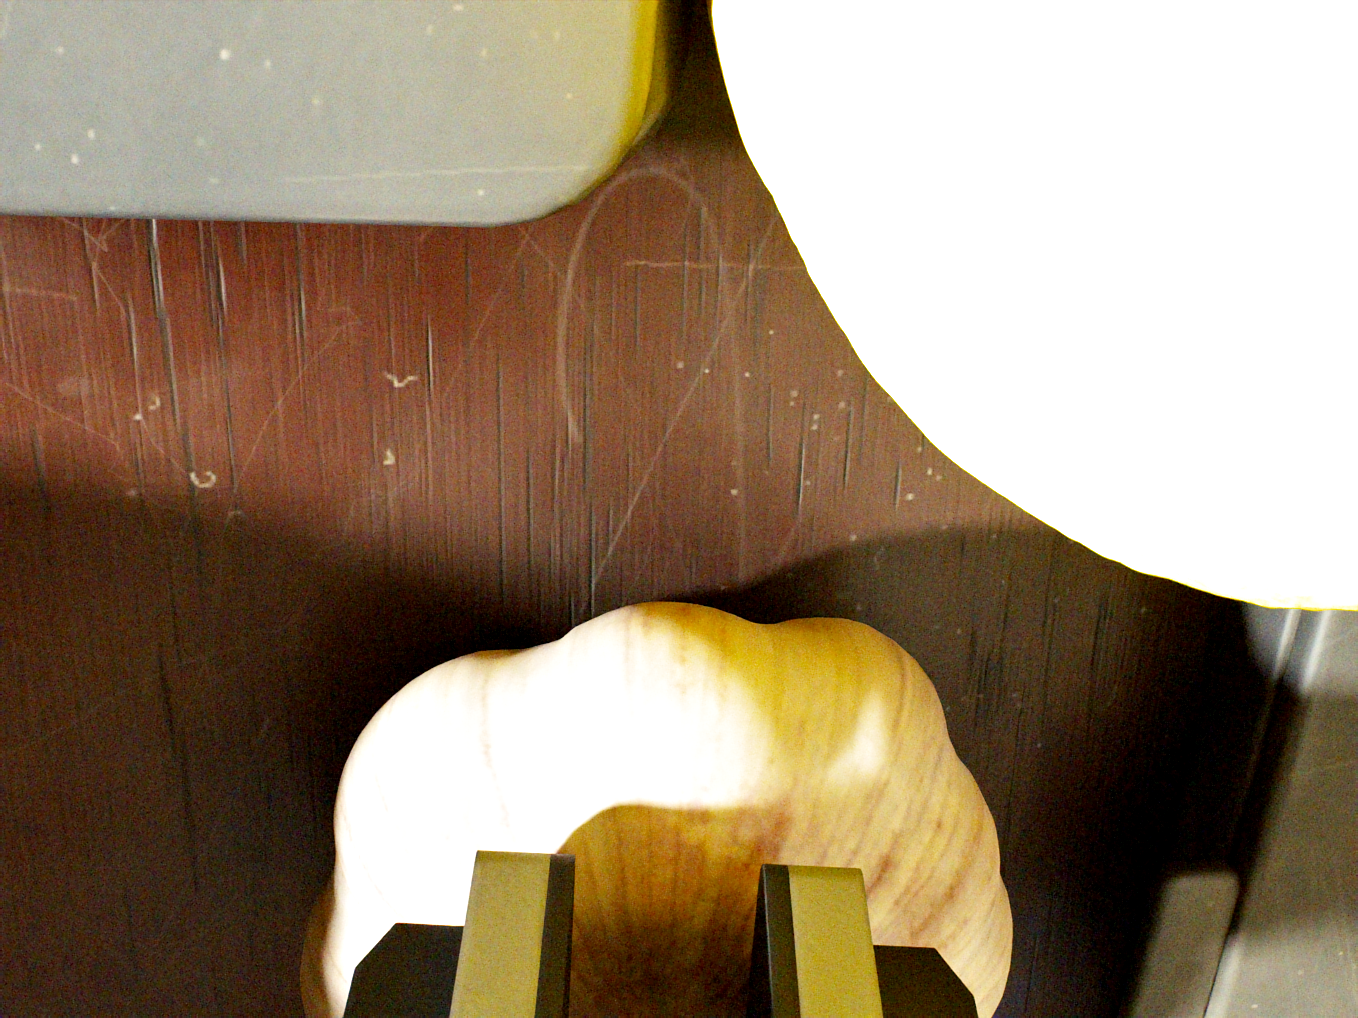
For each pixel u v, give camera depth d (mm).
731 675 150
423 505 167
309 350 158
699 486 171
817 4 108
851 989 126
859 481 174
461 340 161
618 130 130
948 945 153
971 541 179
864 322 116
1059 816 196
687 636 153
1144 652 189
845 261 112
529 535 170
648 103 137
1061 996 208
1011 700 188
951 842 154
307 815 179
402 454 164
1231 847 186
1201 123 91
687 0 135
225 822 178
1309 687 172
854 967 128
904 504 176
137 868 178
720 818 145
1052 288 98
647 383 166
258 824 178
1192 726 194
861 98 105
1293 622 175
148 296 154
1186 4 91
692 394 167
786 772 148
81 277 152
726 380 167
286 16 123
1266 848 179
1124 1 92
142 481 161
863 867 149
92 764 172
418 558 169
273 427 161
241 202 128
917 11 100
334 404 161
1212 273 93
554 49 127
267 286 155
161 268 153
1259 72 89
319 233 154
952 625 183
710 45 153
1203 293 93
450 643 173
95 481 160
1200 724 191
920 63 100
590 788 147
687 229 160
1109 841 199
